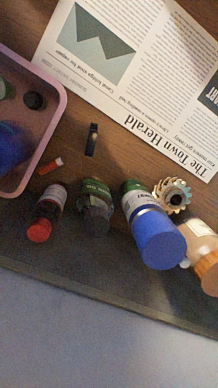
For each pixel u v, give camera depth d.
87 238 0.364
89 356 0.192
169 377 0.216
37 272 0.237
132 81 0.332
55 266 0.263
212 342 0.302
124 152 0.375
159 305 0.303
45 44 0.304
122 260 0.360
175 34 0.316
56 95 0.322
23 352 0.168
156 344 0.245
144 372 0.206
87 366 0.183
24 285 0.223
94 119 0.350
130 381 0.191
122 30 0.307
